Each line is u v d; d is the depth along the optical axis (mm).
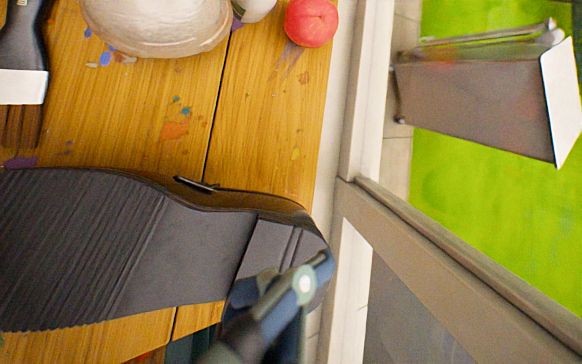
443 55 1380
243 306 122
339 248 392
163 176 219
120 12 144
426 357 761
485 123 1025
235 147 301
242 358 82
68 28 224
